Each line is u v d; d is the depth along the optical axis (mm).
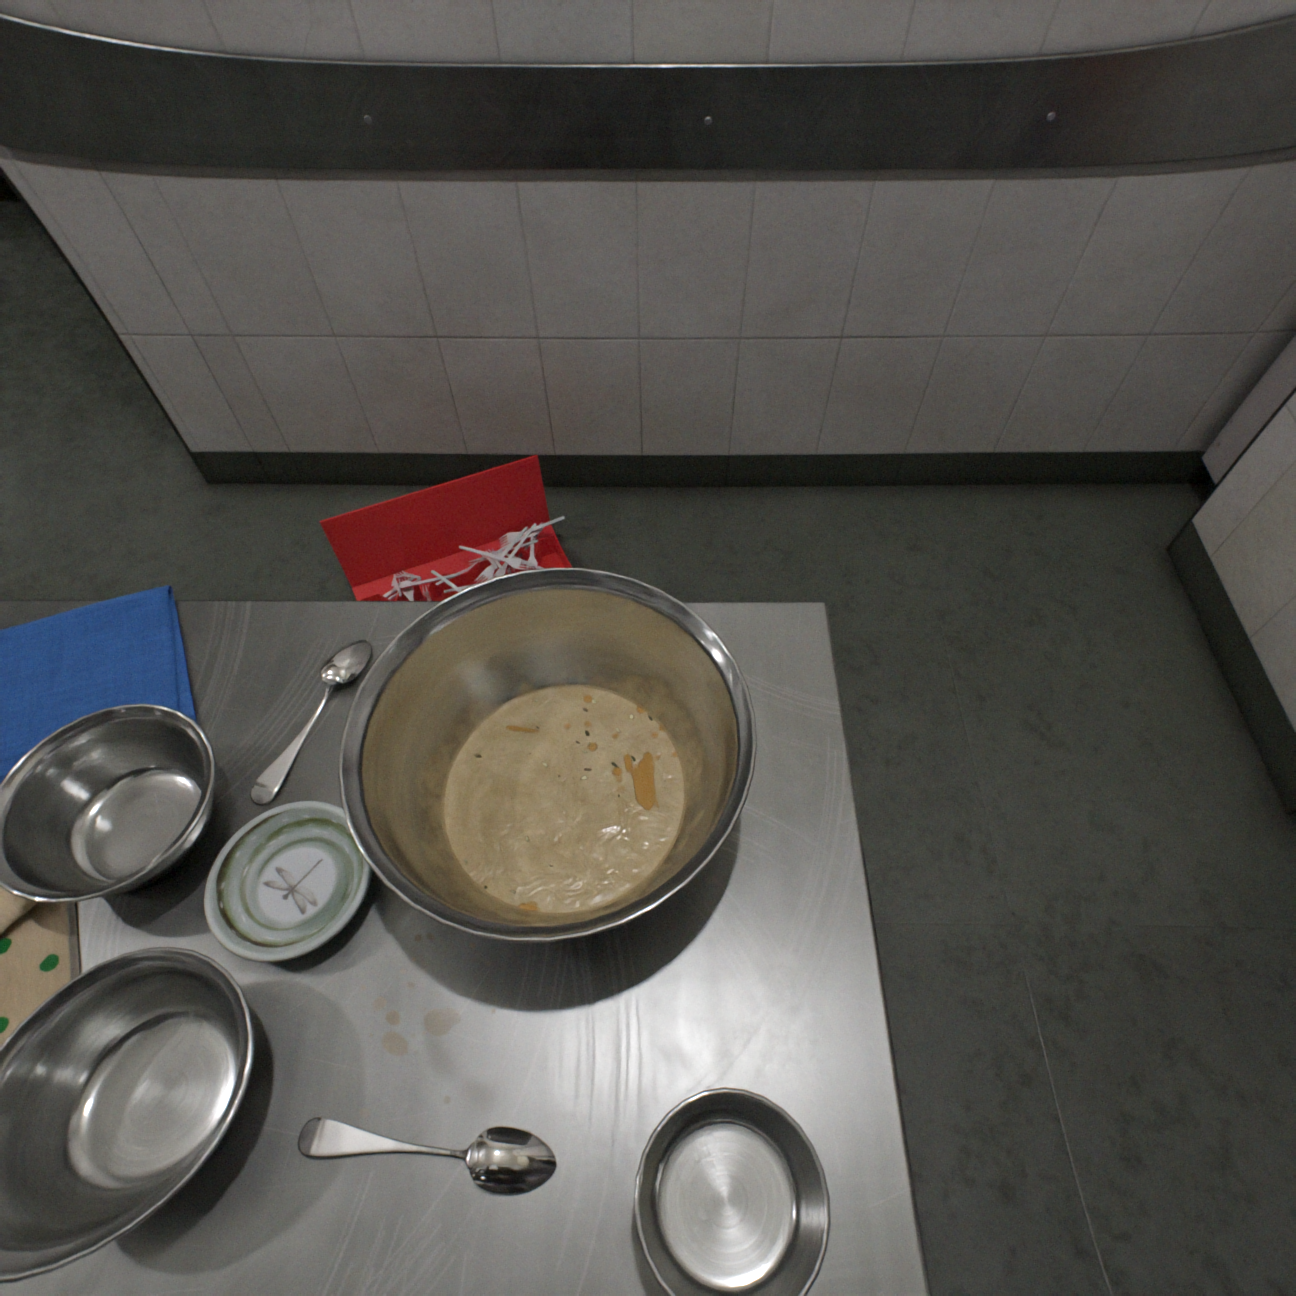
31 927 506
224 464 1925
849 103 1288
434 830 522
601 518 1918
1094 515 1916
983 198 1419
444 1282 411
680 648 533
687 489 1969
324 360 1689
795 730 579
